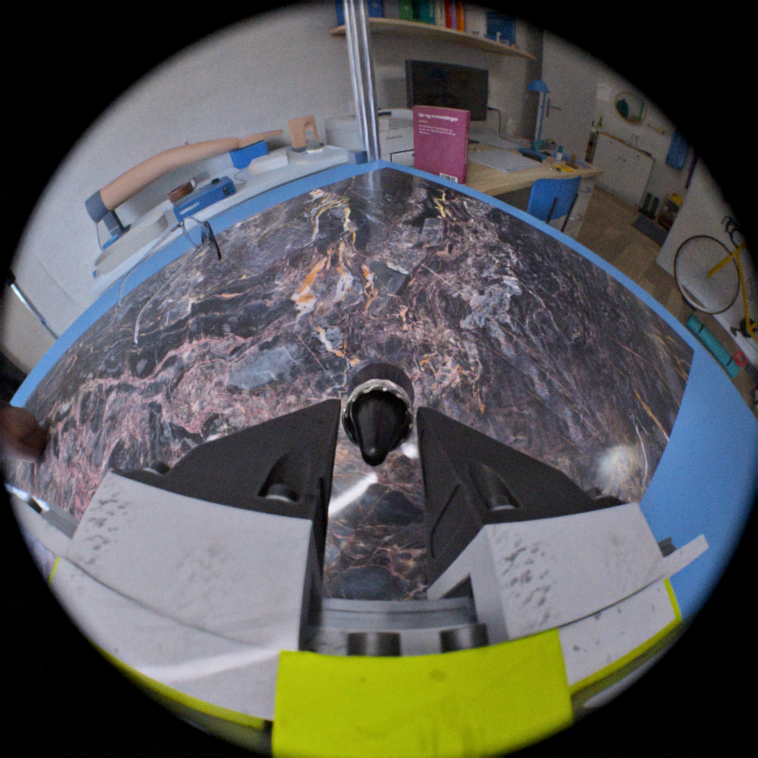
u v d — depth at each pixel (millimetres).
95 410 192
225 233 331
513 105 1156
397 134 681
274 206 359
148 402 191
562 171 875
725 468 118
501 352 192
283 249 284
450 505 63
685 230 1288
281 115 718
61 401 203
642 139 1767
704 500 113
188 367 206
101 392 203
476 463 68
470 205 317
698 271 1364
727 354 1042
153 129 471
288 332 216
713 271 1069
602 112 1952
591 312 210
